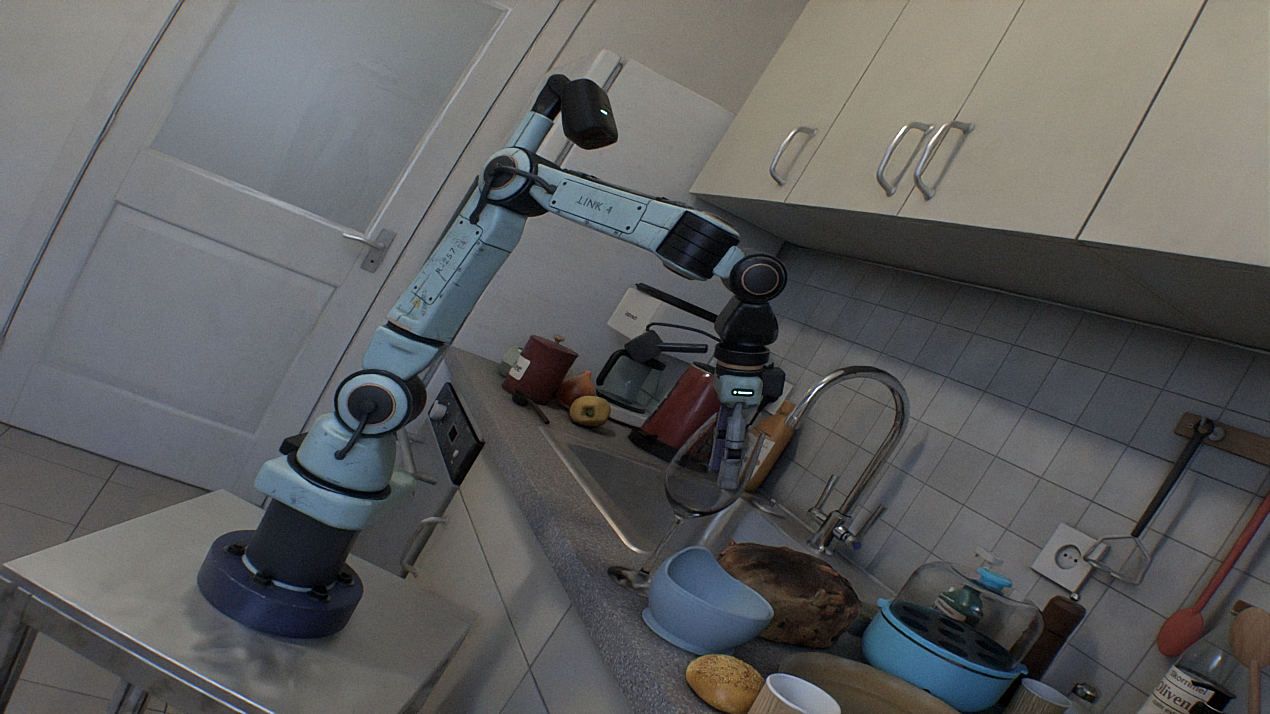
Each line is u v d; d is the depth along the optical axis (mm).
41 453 2174
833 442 1629
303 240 2373
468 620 1031
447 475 1550
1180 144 845
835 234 1660
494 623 1090
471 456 1497
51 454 2198
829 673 816
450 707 1076
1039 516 1156
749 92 2679
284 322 2420
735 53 2628
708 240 683
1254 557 873
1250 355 994
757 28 2628
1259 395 960
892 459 1470
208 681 682
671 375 1948
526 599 1046
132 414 2336
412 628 948
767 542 1457
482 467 1439
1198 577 917
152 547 852
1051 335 1300
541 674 919
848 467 1557
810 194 1489
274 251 2354
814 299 1932
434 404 1863
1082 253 959
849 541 1347
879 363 1629
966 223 1094
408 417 834
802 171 1557
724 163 1889
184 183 2223
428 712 1129
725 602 855
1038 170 1022
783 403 1701
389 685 808
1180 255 791
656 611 779
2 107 2007
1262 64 792
